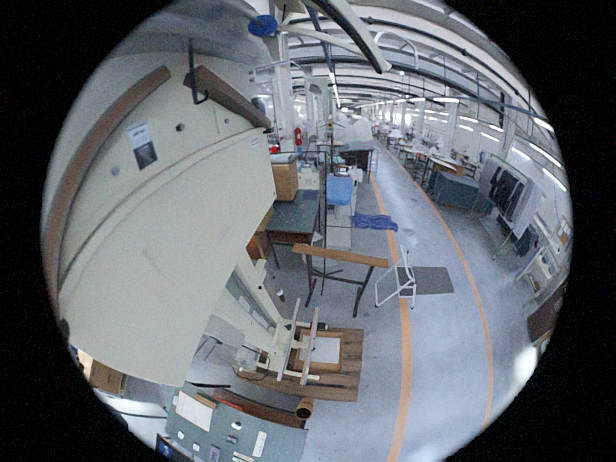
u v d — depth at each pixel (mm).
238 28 145
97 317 57
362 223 2944
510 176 1193
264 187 557
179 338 202
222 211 349
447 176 2946
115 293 99
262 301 726
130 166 119
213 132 282
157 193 175
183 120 194
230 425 408
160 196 182
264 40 249
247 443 316
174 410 357
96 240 74
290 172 1768
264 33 142
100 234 80
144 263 157
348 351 1306
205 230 297
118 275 109
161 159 176
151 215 169
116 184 103
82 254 51
